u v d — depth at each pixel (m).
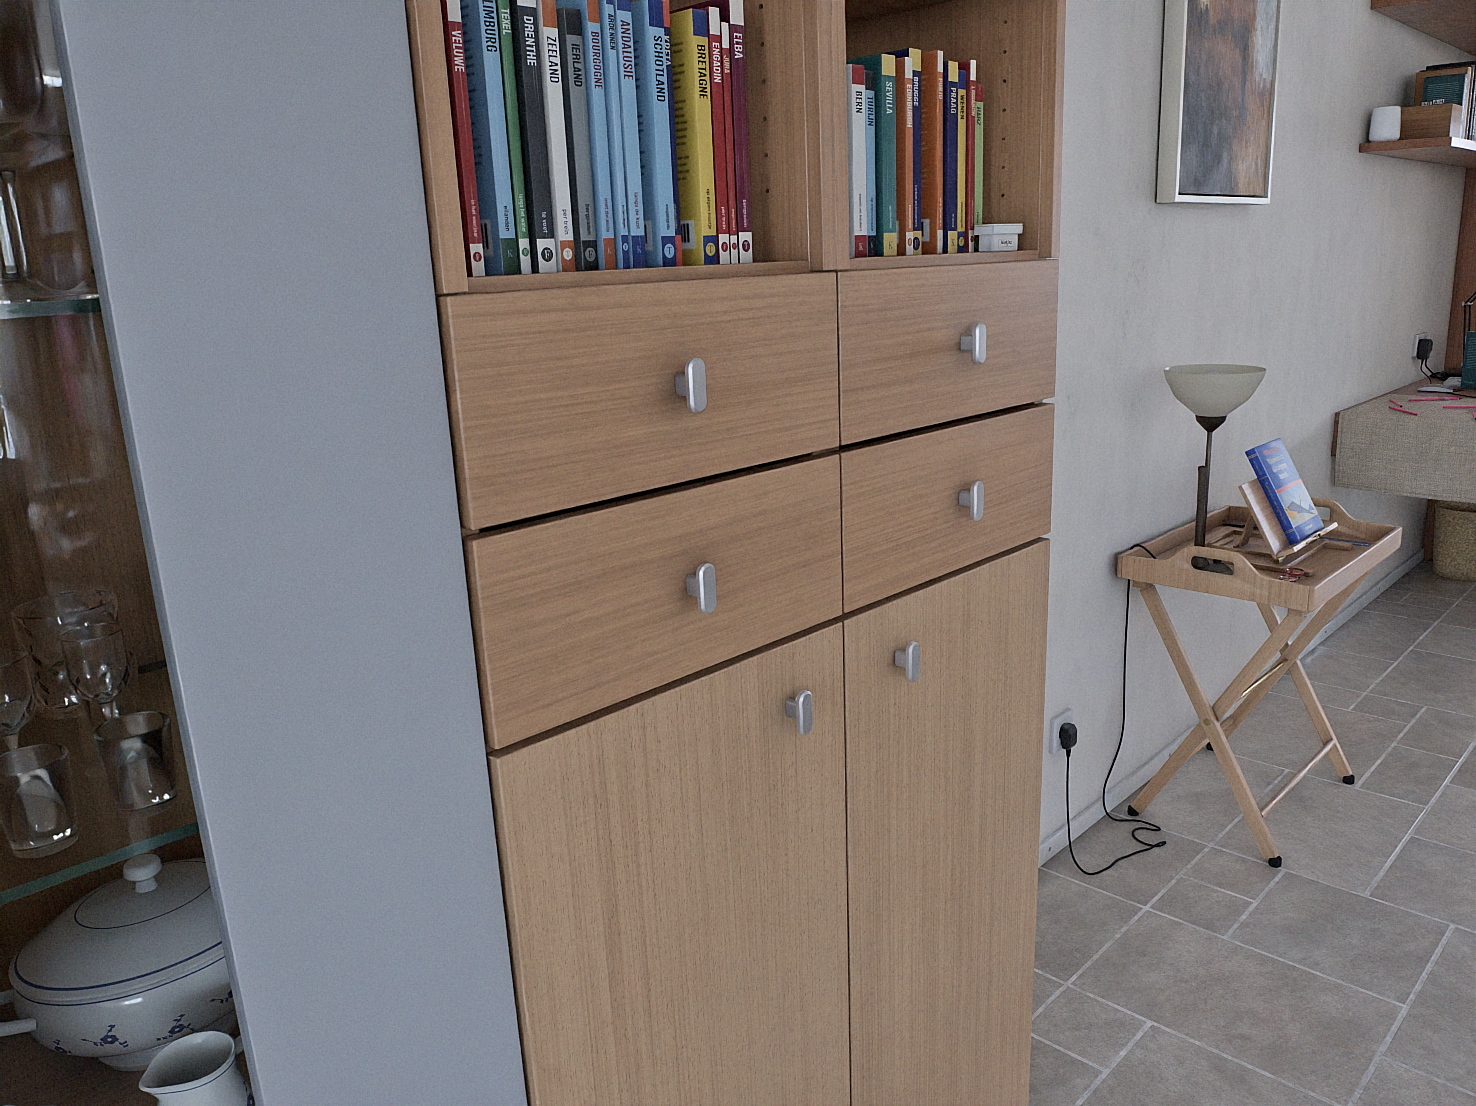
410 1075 0.826
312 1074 0.766
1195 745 2.498
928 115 1.208
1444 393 3.792
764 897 1.086
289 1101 0.757
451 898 0.828
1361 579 2.608
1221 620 3.041
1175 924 2.219
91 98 0.578
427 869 0.809
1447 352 4.379
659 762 0.952
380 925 0.788
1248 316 2.842
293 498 0.693
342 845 0.756
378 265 0.709
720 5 0.946
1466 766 2.810
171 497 0.641
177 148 0.613
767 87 1.003
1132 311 2.372
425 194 0.729
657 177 0.911
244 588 0.680
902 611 1.178
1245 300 2.811
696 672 0.987
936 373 1.154
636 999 0.979
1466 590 4.185
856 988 1.231
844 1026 1.226
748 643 1.010
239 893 0.708
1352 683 3.367
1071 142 2.086
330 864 0.752
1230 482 2.929
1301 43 2.825
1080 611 2.416
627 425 0.868
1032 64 1.247
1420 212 3.835
